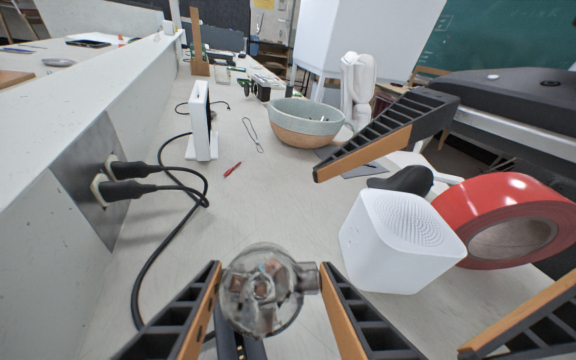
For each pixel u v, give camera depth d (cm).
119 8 151.6
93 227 18.0
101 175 19.8
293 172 38.9
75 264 15.3
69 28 149.5
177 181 30.8
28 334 11.1
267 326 6.8
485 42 250.9
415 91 15.8
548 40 205.5
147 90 39.3
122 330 16.1
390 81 228.0
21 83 52.6
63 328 13.6
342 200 34.2
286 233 26.6
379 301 21.3
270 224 27.4
